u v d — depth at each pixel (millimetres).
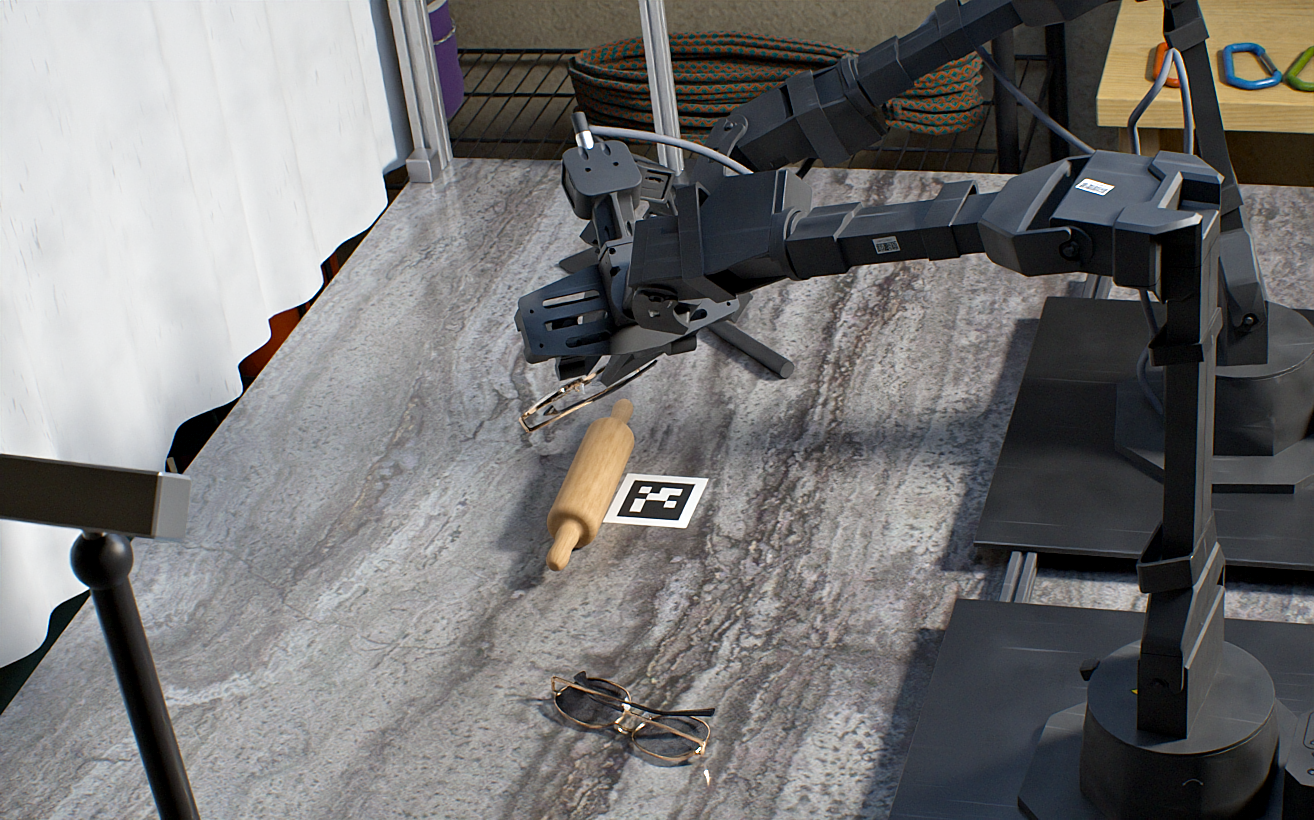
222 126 2193
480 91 3279
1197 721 1524
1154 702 1508
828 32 3090
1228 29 2579
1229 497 1866
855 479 1995
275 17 2292
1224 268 1831
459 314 2307
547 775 1724
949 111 2834
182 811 1094
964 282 2248
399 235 2461
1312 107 2407
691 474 2030
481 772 1735
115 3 1996
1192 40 1748
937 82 2799
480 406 2161
